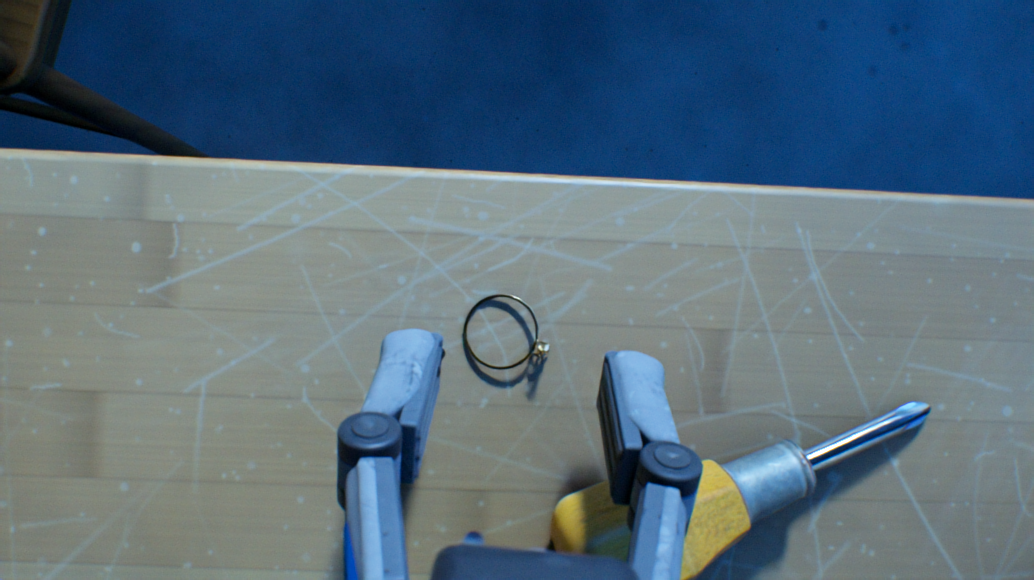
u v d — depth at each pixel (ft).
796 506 0.704
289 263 0.684
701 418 0.701
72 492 0.672
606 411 0.602
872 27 3.923
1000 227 0.717
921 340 0.712
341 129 3.782
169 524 0.676
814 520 0.705
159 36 3.743
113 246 0.676
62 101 2.536
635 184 0.701
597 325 0.697
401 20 3.803
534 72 3.833
